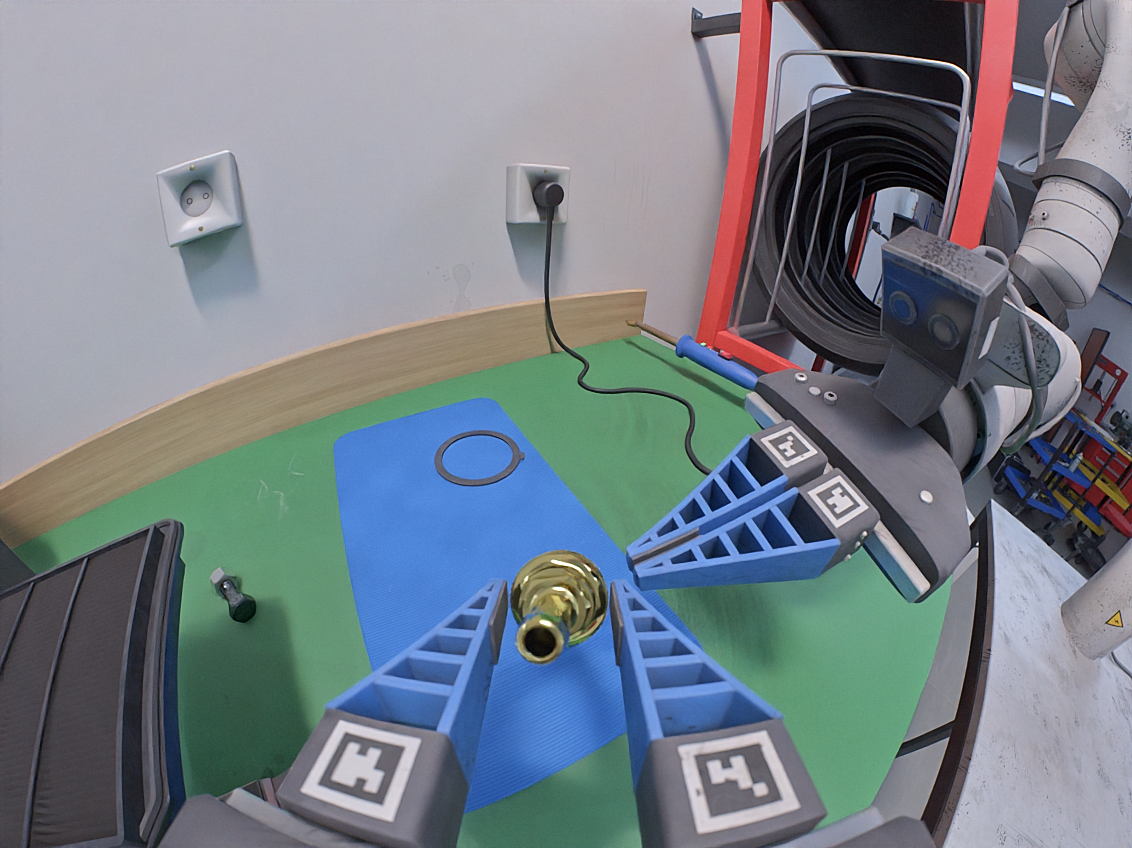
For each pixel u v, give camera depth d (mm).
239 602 196
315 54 200
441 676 75
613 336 663
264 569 245
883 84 389
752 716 56
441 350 486
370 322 432
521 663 214
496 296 521
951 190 240
